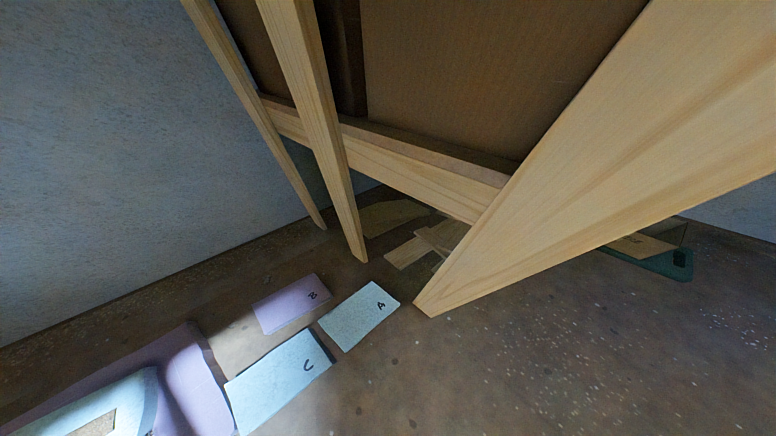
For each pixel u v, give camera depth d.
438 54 0.142
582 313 0.539
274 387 0.398
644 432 0.375
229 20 0.298
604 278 0.617
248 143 0.509
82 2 0.266
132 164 0.404
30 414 0.381
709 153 0.069
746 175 0.067
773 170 0.064
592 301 0.563
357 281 0.622
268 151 0.555
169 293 0.601
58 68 0.287
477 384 0.431
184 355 0.450
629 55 0.067
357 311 0.519
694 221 0.790
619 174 0.089
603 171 0.092
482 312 0.545
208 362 0.447
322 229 0.799
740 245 0.707
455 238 0.684
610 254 0.674
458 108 0.157
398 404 0.409
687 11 0.056
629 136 0.079
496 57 0.121
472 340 0.494
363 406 0.407
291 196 0.717
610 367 0.450
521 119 0.133
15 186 0.335
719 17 0.054
